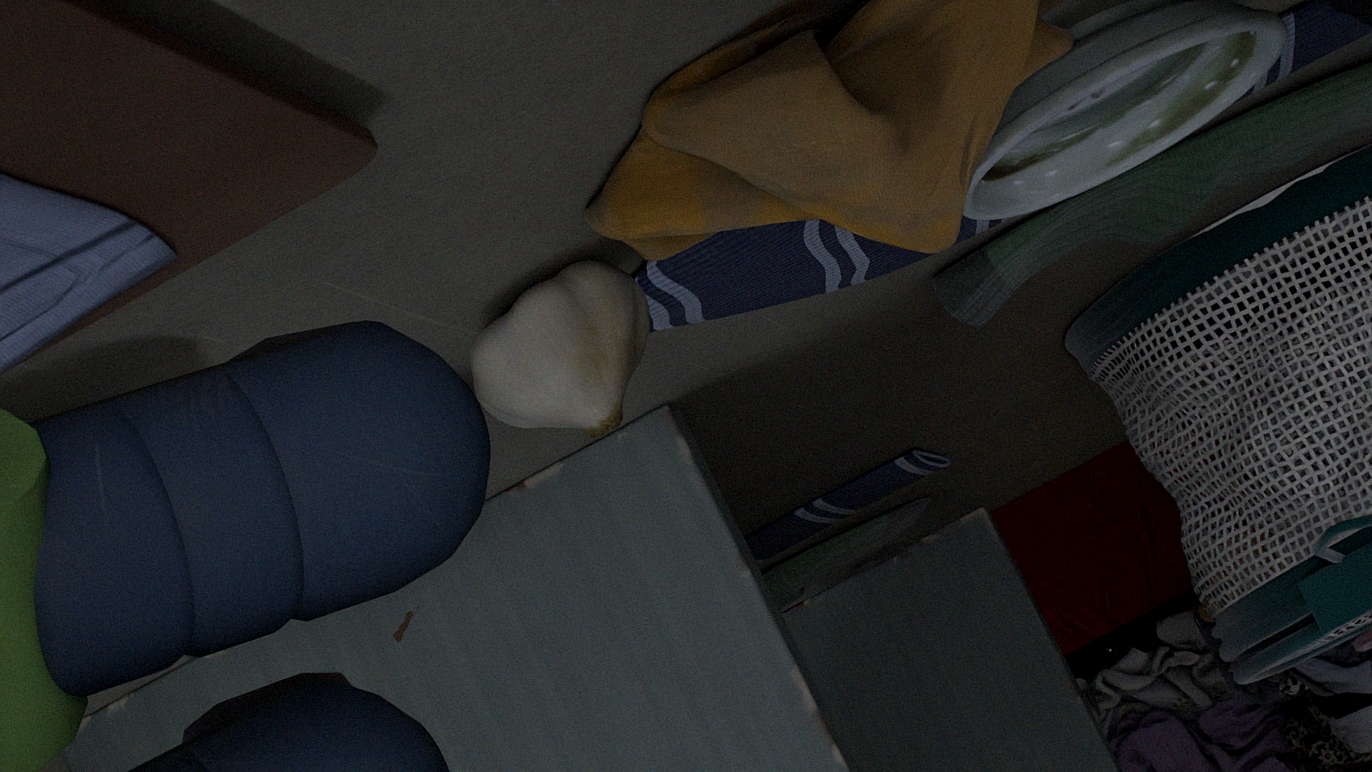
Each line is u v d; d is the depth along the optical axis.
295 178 0.679
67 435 0.174
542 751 1.112
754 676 1.099
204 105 0.614
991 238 1.111
